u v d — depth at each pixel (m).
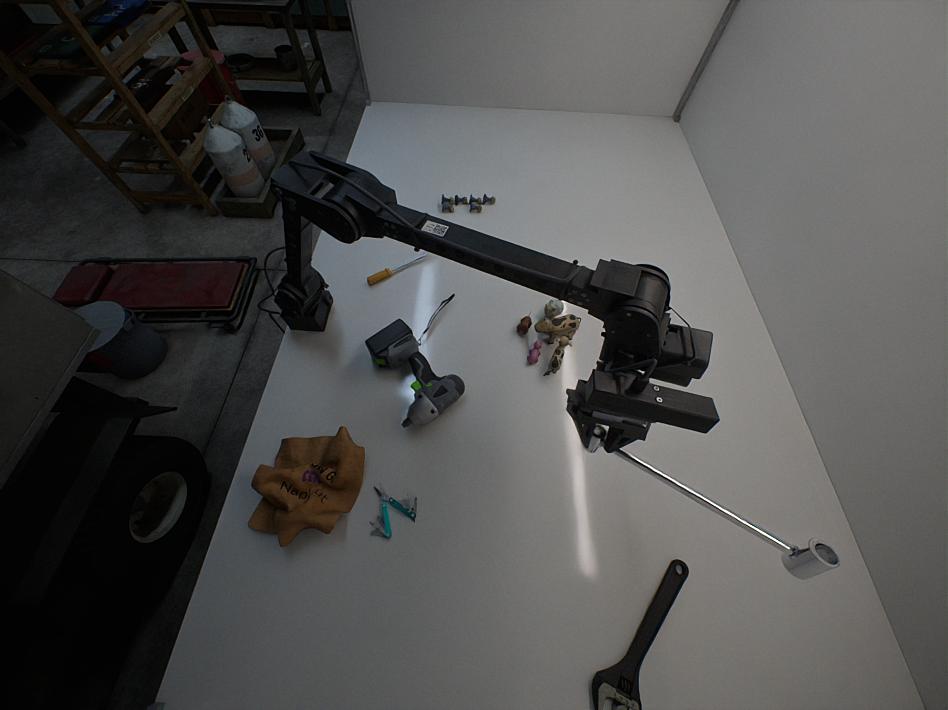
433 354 0.897
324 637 0.619
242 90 2.924
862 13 0.750
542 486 0.749
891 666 0.615
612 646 0.622
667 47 1.261
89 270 1.786
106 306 1.527
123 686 1.139
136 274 1.808
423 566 0.674
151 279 1.795
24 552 0.892
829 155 0.809
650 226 1.142
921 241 0.631
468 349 0.906
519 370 0.880
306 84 2.568
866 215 0.724
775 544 0.423
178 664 0.596
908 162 0.657
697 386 0.870
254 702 0.576
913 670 0.607
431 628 0.628
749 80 1.067
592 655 0.615
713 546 0.701
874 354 0.697
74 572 0.990
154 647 1.188
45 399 0.864
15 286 0.796
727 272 1.053
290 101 2.856
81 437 1.035
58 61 1.533
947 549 0.574
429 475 0.755
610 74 1.344
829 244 0.799
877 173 0.708
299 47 2.388
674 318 0.968
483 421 0.815
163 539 1.207
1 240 2.064
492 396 0.845
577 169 1.278
